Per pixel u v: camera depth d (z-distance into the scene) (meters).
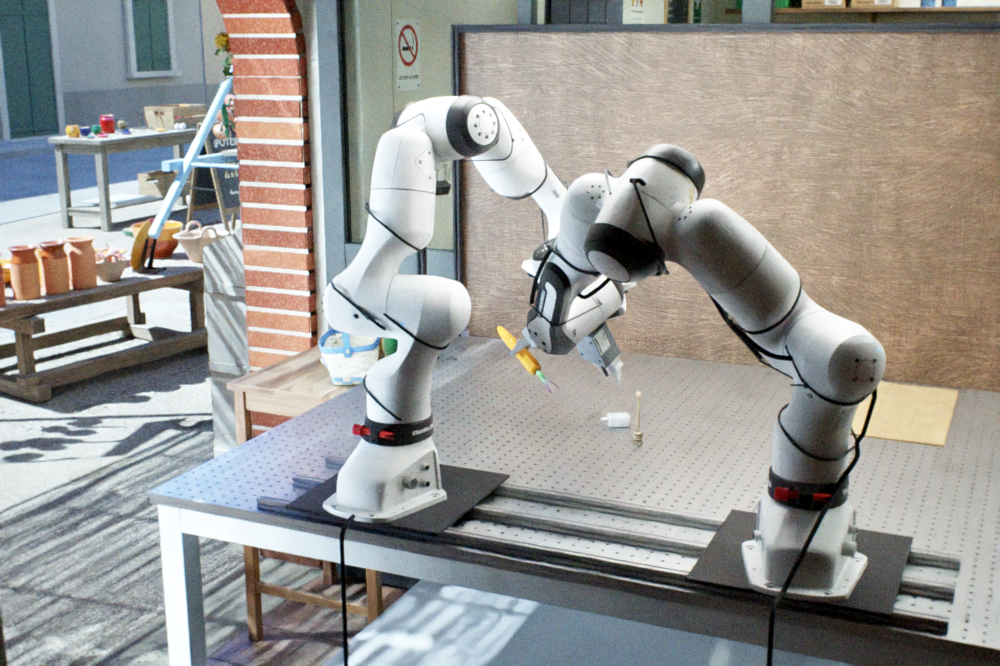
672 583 1.852
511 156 2.194
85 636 3.489
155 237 5.417
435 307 2.016
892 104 2.779
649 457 2.403
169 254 6.729
